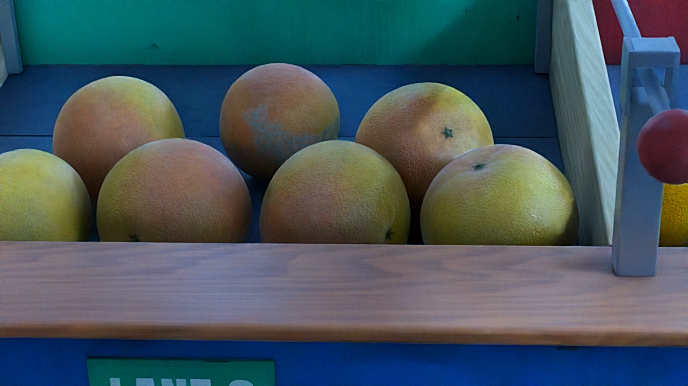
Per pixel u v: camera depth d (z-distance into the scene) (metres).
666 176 0.644
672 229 0.926
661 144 0.636
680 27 1.242
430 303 0.756
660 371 0.799
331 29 1.266
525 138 1.155
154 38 1.283
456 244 0.865
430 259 0.802
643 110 0.728
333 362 0.812
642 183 0.748
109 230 0.893
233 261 0.807
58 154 1.001
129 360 0.818
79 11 1.276
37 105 1.240
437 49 1.268
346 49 1.274
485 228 0.853
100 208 0.898
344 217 0.858
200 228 0.875
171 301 0.765
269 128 1.026
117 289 0.780
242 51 1.283
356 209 0.860
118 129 0.980
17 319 0.752
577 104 1.004
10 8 1.265
